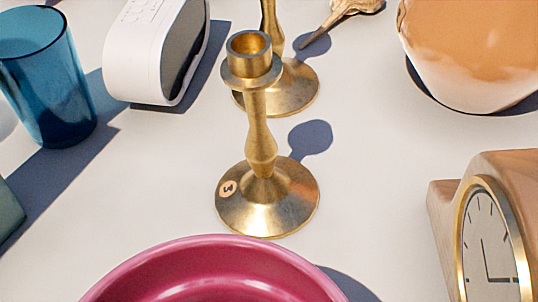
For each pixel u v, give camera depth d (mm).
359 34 596
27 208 476
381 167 476
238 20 628
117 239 448
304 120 519
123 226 456
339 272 414
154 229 452
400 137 496
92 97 562
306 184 459
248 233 437
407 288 402
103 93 565
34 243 452
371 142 495
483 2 417
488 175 297
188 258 296
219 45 602
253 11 638
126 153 509
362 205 452
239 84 356
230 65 357
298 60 567
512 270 270
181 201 468
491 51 425
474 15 422
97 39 625
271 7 480
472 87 451
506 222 264
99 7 665
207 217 455
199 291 310
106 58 493
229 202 452
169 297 307
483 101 473
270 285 305
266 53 349
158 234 448
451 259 379
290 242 434
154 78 488
